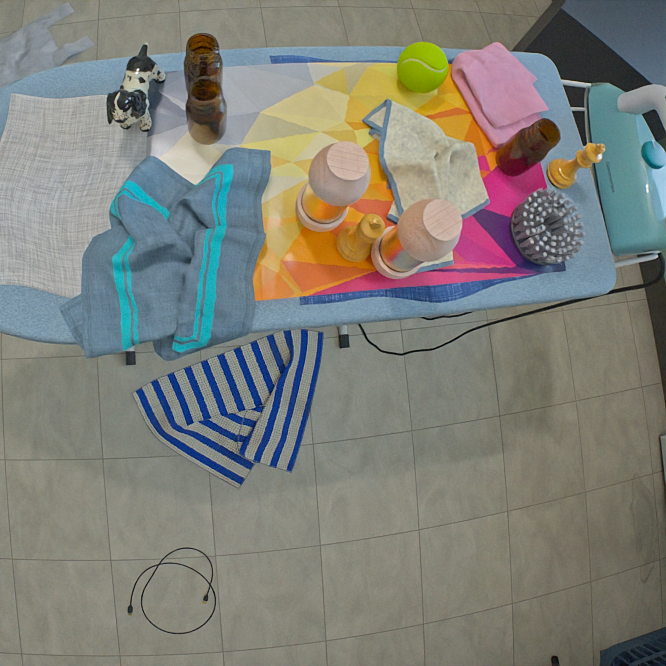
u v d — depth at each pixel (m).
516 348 1.389
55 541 1.267
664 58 0.841
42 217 0.564
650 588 1.194
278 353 1.390
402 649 1.185
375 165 0.577
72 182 0.574
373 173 0.575
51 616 1.214
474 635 1.187
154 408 1.355
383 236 0.515
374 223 0.465
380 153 0.561
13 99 0.602
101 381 1.375
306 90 0.601
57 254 0.553
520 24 1.679
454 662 1.169
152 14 1.668
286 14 1.667
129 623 1.212
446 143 0.566
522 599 1.207
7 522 1.277
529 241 0.519
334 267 0.548
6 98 0.603
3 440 1.333
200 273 0.515
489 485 1.294
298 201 0.522
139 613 1.220
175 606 1.225
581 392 1.352
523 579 1.222
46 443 1.333
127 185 0.537
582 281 0.545
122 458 1.325
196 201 0.529
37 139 0.588
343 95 0.600
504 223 0.561
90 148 0.584
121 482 1.309
